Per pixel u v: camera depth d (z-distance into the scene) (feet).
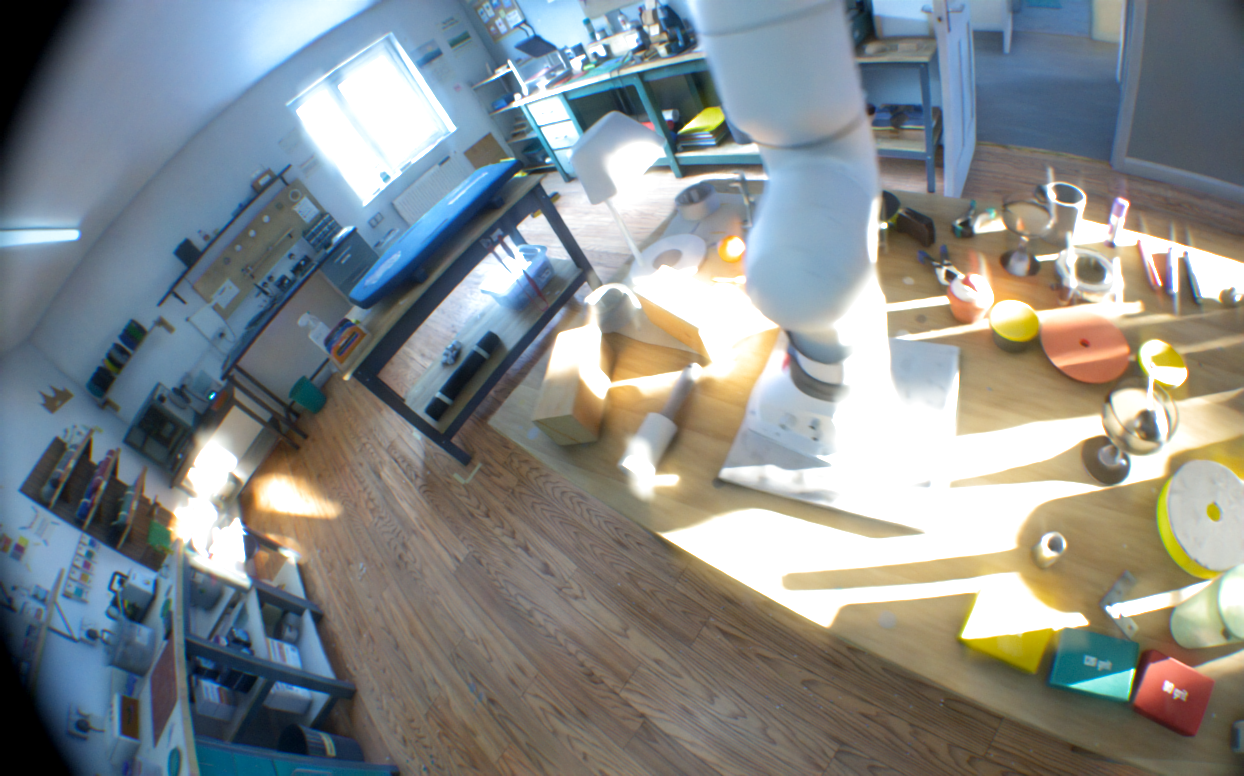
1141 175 5.362
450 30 11.508
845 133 1.100
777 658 3.955
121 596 3.342
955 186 6.068
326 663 5.258
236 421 10.164
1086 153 6.205
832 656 3.774
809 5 0.751
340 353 5.378
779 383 2.025
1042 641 1.187
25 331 4.528
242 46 5.301
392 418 9.099
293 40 7.290
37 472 3.624
